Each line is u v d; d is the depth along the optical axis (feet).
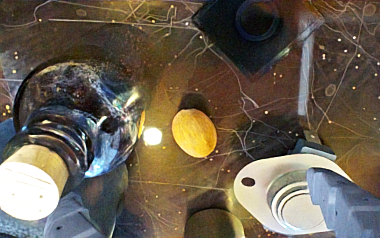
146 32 0.548
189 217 0.685
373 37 0.531
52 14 0.546
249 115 0.593
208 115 0.597
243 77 0.568
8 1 0.542
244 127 0.602
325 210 0.352
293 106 0.582
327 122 0.590
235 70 0.564
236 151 0.621
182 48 0.555
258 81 0.569
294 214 0.535
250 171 0.554
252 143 0.613
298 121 0.592
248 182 0.645
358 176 0.627
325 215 0.353
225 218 0.650
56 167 0.275
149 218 0.692
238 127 0.603
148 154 0.635
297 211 0.532
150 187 0.663
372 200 0.309
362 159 0.613
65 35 0.558
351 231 0.297
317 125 0.593
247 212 0.672
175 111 0.598
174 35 0.548
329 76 0.558
